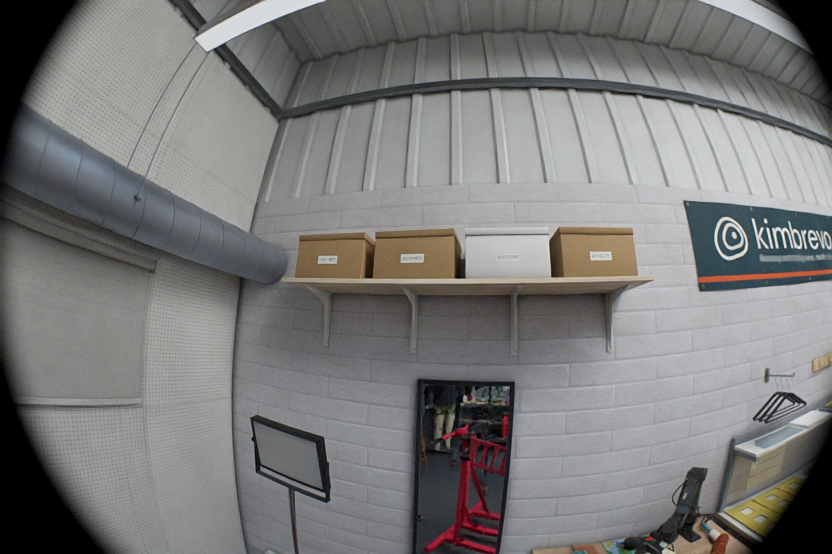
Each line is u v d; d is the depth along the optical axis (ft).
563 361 3.906
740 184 4.034
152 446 2.726
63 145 1.279
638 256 4.048
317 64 6.957
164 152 3.339
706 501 2.609
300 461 2.827
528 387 3.910
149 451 2.643
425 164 5.362
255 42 5.157
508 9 5.393
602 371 3.746
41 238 1.519
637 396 3.522
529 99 5.364
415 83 5.922
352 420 4.221
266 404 4.538
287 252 5.210
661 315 3.745
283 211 5.480
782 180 3.734
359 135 5.857
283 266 5.053
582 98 5.168
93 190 1.710
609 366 3.742
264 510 3.974
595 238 3.386
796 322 2.924
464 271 4.521
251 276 4.504
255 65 5.352
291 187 5.847
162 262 3.461
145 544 1.806
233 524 3.705
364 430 4.147
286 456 2.894
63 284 1.819
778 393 2.536
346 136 5.921
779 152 3.890
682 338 3.570
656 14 4.357
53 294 1.668
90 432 1.815
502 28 5.960
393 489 3.813
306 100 6.561
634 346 3.728
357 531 3.663
